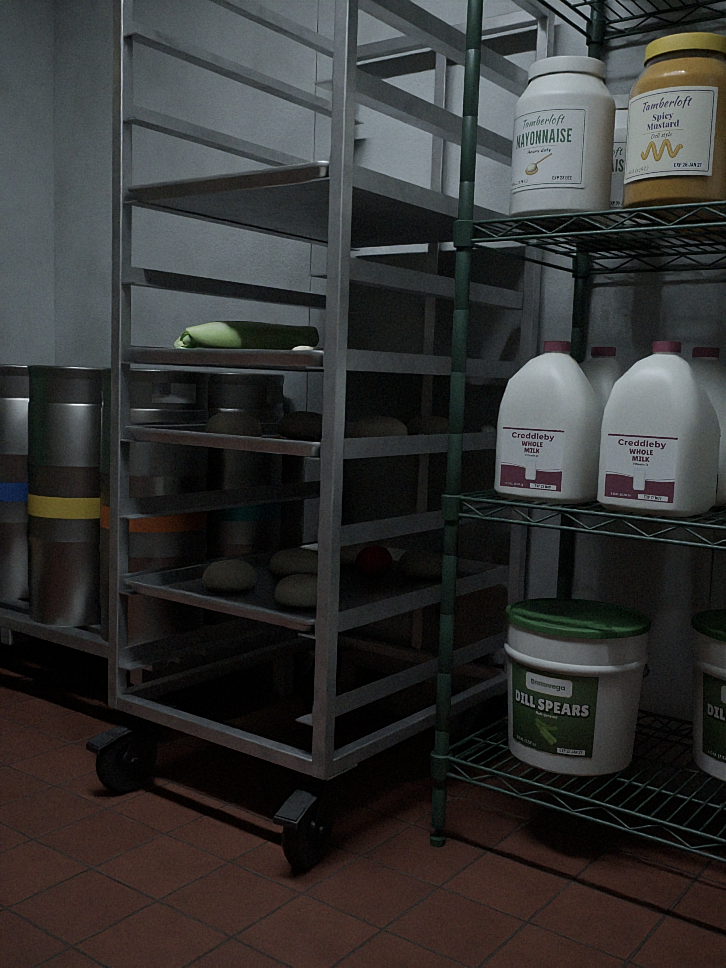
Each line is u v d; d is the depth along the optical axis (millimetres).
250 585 1811
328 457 1485
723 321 1799
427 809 1802
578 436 1513
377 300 2252
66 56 2847
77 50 2816
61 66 2863
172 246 2639
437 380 2170
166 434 1705
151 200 1705
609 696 1556
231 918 1419
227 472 2239
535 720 1588
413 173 2174
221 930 1388
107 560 2091
